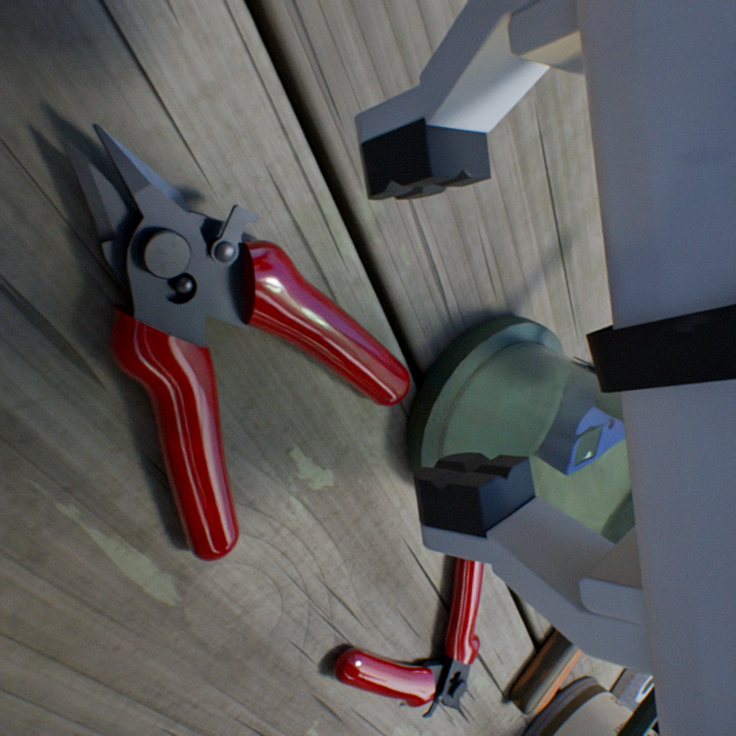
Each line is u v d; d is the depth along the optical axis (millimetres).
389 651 287
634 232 70
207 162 145
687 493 72
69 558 165
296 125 155
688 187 65
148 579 185
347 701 283
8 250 127
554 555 104
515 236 221
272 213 160
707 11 61
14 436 144
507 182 207
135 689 200
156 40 128
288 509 208
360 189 173
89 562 170
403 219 187
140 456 166
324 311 169
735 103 61
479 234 210
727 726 74
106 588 177
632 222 70
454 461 123
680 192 66
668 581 76
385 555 254
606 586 91
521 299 238
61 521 160
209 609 205
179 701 215
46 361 141
